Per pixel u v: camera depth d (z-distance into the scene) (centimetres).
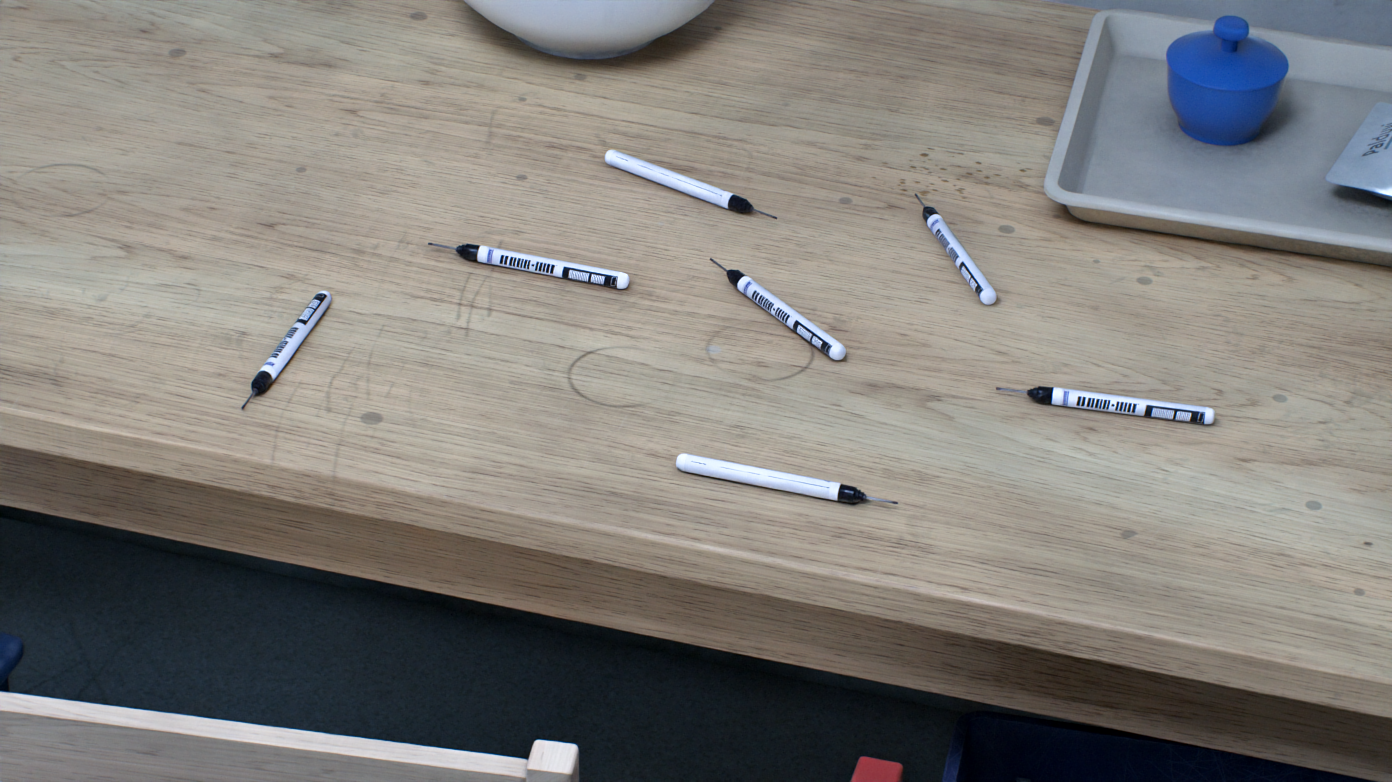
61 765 221.6
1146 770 264.1
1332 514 254.3
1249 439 261.2
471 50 301.3
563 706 355.6
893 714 356.5
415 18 305.2
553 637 364.1
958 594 245.6
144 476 263.4
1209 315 273.8
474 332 268.4
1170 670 243.9
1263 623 244.2
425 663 360.1
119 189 282.2
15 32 300.9
